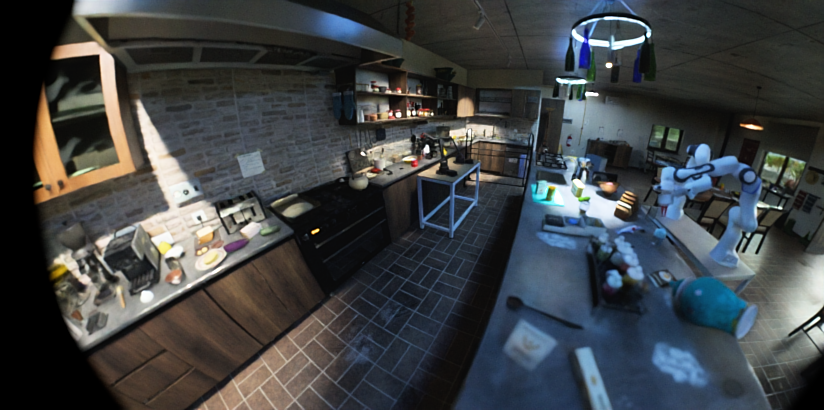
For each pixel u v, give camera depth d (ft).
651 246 2.947
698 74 5.884
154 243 1.563
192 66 1.924
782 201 5.091
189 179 2.351
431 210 9.956
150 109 1.439
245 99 3.259
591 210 4.535
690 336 1.145
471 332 3.963
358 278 5.400
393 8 4.954
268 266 2.884
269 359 2.361
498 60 11.749
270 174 4.209
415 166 7.907
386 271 5.846
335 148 6.159
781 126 5.295
